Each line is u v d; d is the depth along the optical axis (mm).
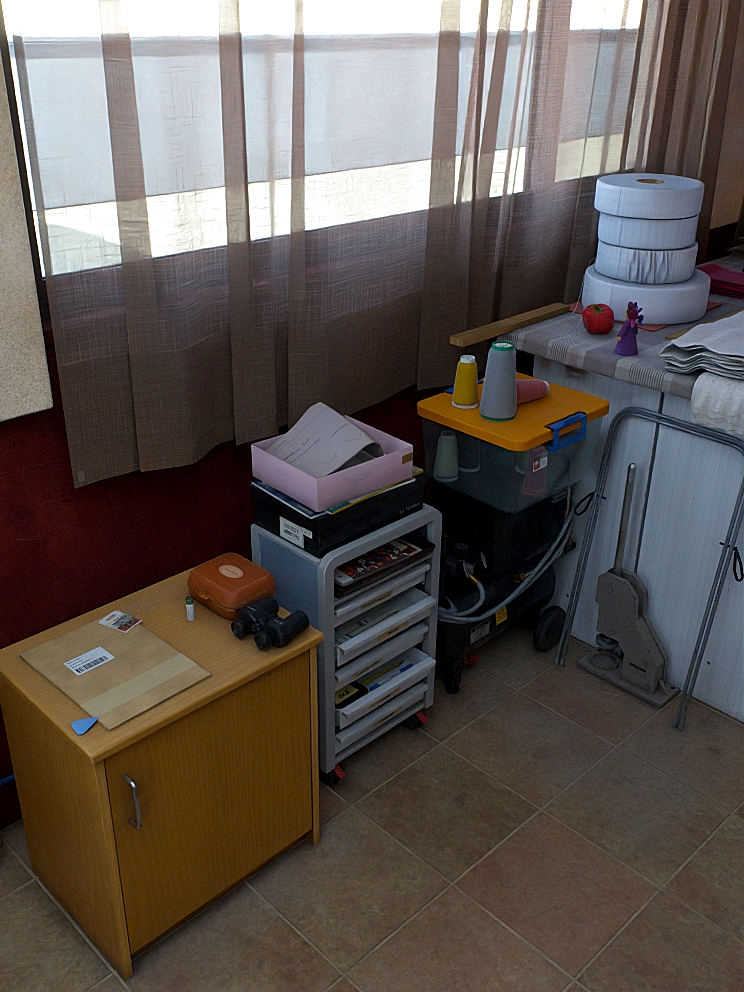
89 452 1919
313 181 2033
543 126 2518
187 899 1881
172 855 1808
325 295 2152
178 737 1716
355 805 2232
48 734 1716
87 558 2077
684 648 2572
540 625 2704
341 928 1938
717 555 2413
